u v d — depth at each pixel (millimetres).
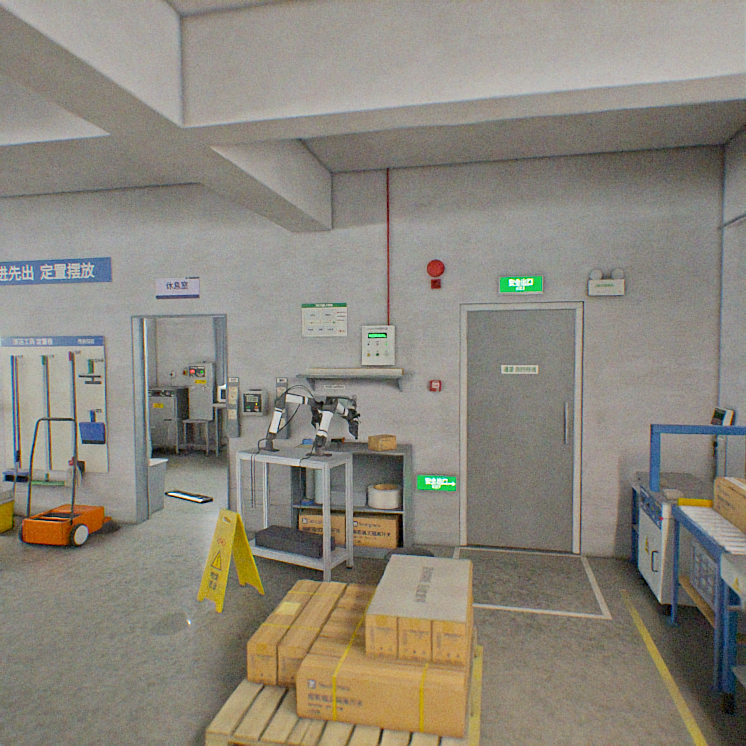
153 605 3758
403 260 4783
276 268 5030
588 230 4456
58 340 5538
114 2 2099
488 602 3772
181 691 2825
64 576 4238
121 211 5332
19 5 1682
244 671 2994
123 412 5439
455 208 4668
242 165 3165
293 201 3965
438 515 4830
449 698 2294
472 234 4649
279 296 5037
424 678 2375
